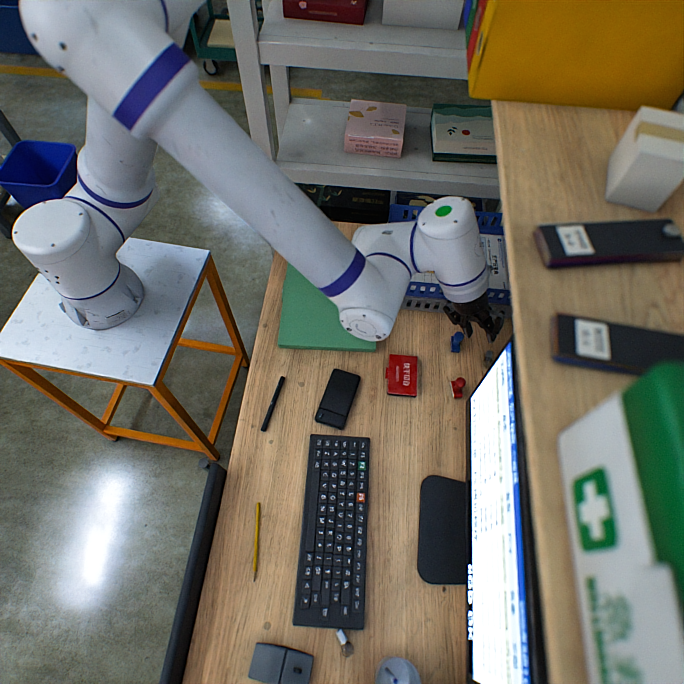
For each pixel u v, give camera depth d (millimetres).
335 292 781
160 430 1809
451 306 1016
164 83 566
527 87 644
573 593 359
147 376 1122
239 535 937
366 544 925
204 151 623
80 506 1665
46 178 2270
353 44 1014
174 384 1905
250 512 959
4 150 2572
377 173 1306
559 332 460
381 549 930
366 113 1340
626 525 303
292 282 1224
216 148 625
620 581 304
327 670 831
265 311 1202
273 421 1057
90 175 979
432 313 1210
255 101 1132
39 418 1822
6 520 1637
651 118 531
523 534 585
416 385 1092
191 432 1440
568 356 447
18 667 1431
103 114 804
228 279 2172
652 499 280
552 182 584
